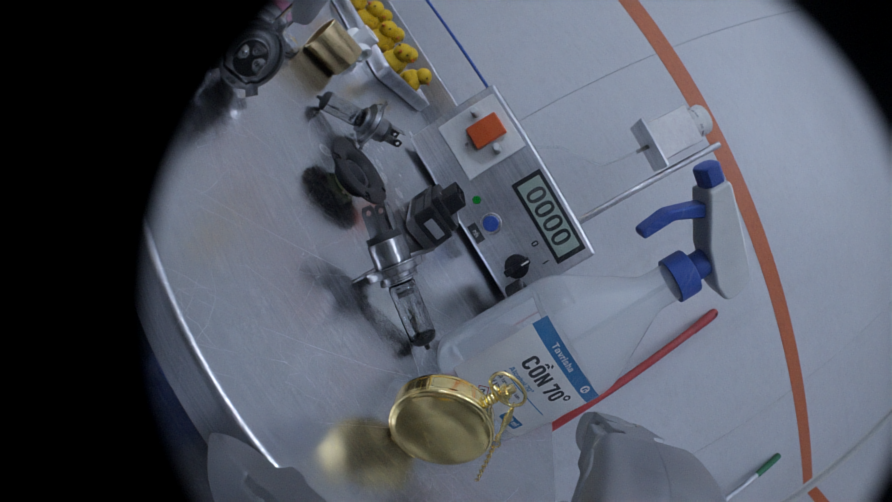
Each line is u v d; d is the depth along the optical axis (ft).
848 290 2.768
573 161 2.570
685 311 2.870
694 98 2.380
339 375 0.422
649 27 2.220
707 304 2.849
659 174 1.890
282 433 0.287
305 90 0.663
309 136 0.611
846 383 3.070
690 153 2.515
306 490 0.189
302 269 0.444
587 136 2.514
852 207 2.531
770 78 2.264
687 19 2.172
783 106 2.330
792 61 2.181
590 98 2.428
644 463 0.228
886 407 3.199
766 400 3.112
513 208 1.449
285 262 0.413
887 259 2.647
